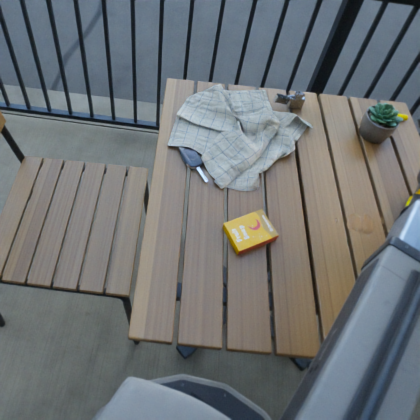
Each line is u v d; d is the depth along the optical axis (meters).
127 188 1.188
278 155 0.924
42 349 1.285
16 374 1.231
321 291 0.732
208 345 0.663
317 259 0.775
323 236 0.809
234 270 0.754
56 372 1.242
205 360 1.289
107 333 1.331
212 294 0.721
